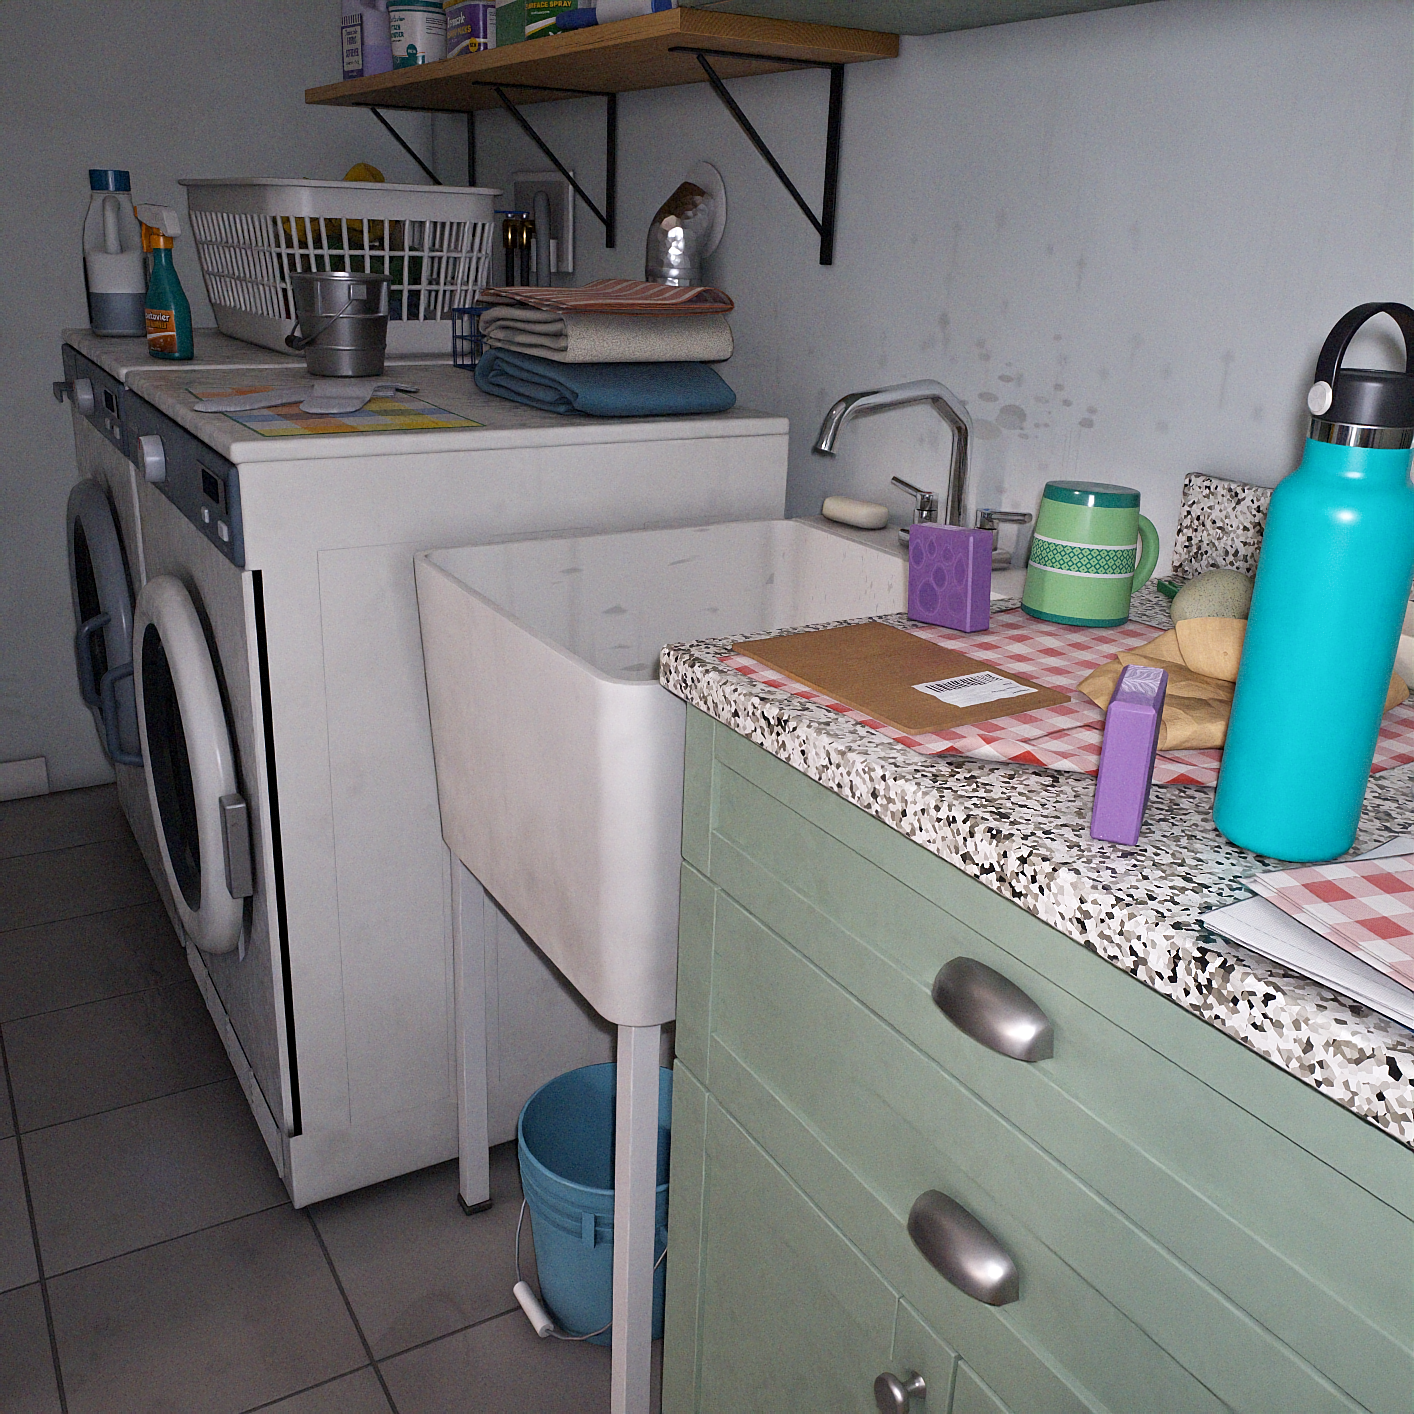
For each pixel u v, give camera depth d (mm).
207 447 1508
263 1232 1695
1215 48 1231
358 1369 1503
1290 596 682
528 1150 1500
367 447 1460
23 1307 1567
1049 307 1448
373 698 1550
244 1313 1570
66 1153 1822
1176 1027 676
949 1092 845
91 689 2195
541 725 1220
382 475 1478
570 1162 1665
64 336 2505
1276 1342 651
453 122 2798
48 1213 1713
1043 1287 804
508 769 1319
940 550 1098
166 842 1946
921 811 796
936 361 1615
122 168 2638
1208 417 1292
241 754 1576
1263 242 1216
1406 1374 589
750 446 1705
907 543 1574
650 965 1190
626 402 1652
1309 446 678
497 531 1566
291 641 1482
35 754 2885
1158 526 1362
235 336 2421
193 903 1835
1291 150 1180
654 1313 1531
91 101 2579
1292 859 716
